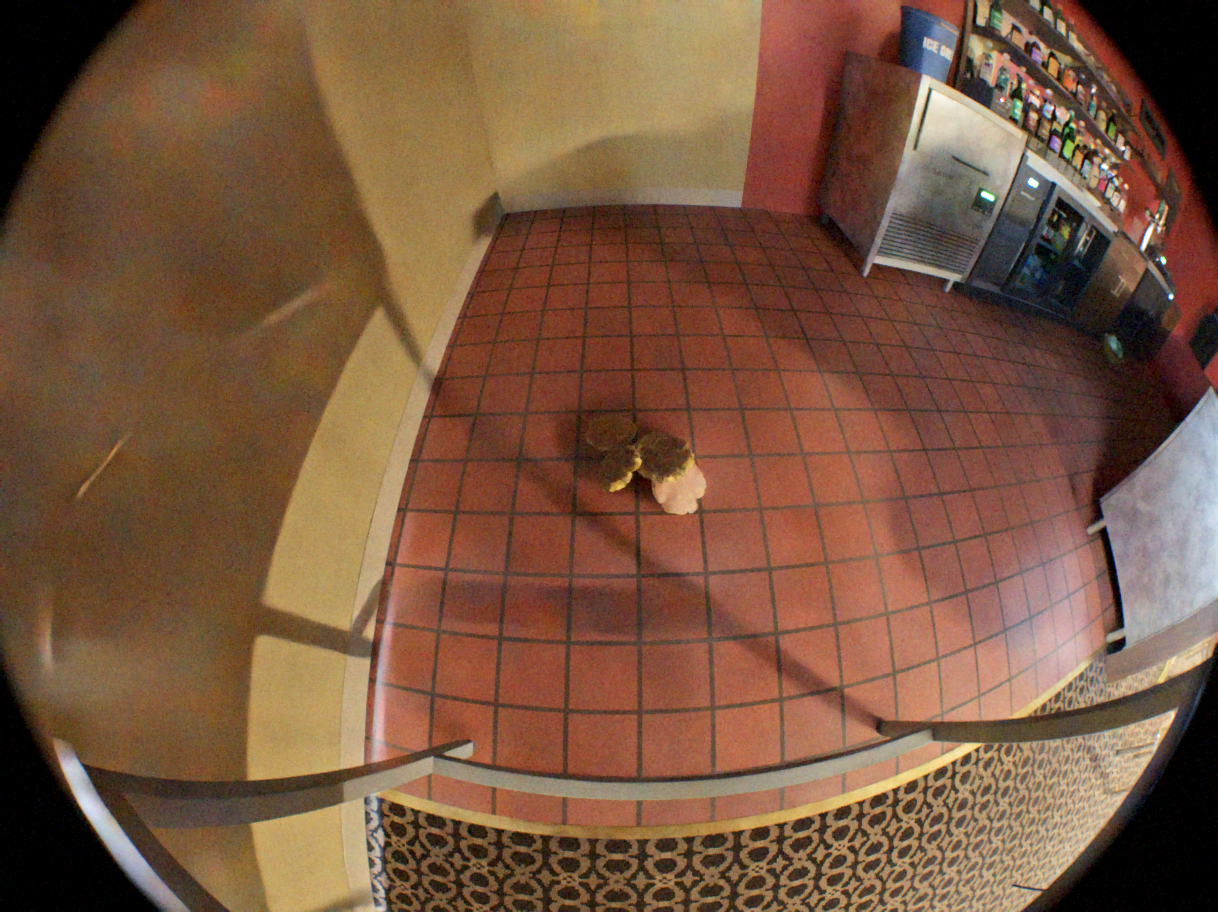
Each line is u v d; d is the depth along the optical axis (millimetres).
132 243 196
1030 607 656
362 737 642
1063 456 900
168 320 298
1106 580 583
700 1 894
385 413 938
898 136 902
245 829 218
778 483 962
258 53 251
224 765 261
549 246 1617
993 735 281
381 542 886
